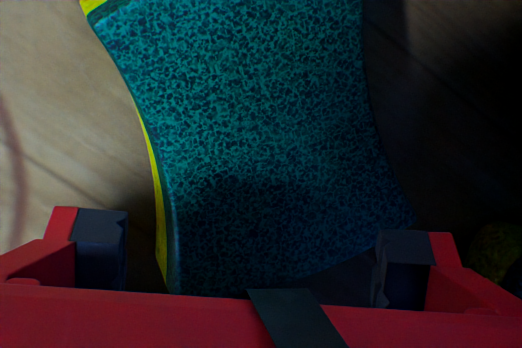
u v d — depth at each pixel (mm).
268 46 290
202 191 300
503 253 342
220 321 182
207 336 178
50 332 176
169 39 283
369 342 180
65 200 321
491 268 344
